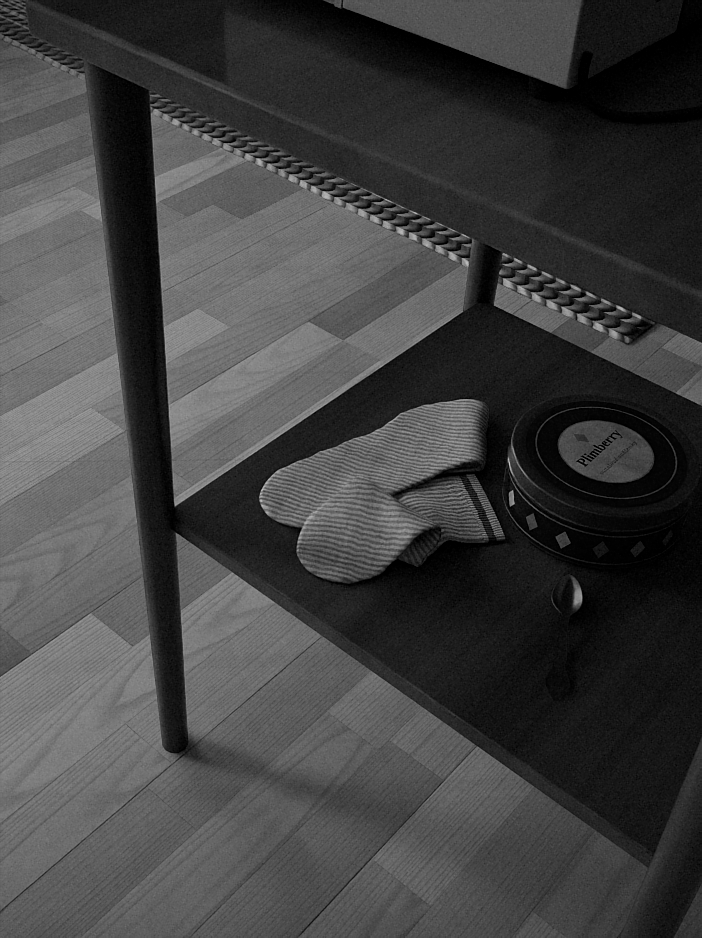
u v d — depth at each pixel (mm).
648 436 934
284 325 1682
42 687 1178
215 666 1208
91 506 1379
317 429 1014
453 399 1056
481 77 602
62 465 1431
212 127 2144
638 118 567
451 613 861
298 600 863
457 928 1007
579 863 1060
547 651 838
